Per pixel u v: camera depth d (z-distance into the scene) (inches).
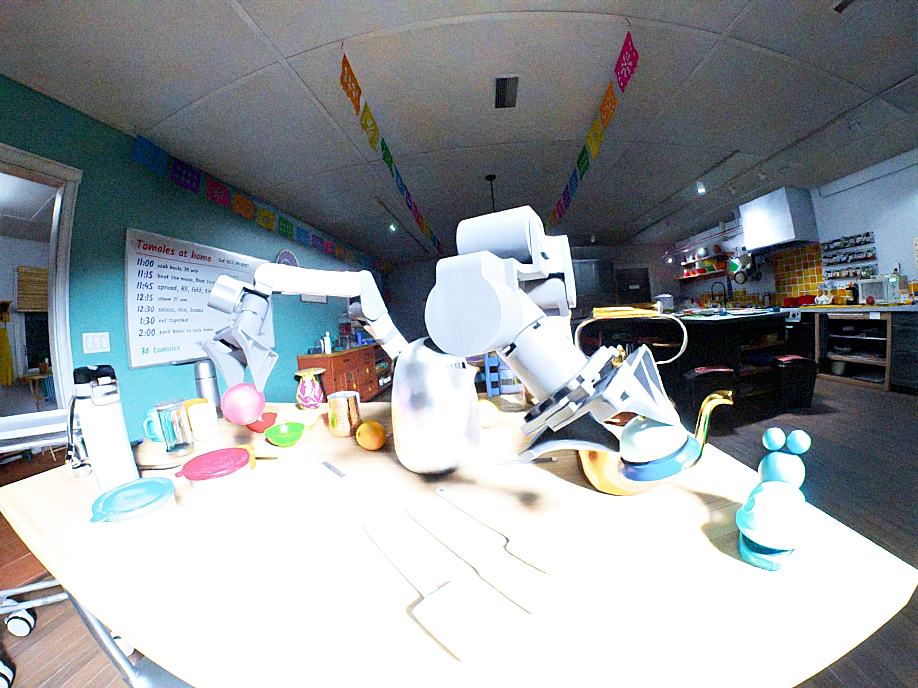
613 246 247.95
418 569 10.36
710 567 7.66
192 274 68.25
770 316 84.68
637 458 8.76
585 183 119.03
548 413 7.97
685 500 12.16
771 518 6.95
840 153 62.55
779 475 8.11
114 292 44.10
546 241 15.09
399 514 14.51
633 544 10.21
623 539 10.67
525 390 33.88
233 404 15.76
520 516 13.71
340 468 20.10
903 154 45.86
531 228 9.46
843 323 90.75
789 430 61.97
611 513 12.69
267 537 11.14
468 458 18.98
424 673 5.64
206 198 72.35
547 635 6.74
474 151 90.29
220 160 67.45
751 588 6.01
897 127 36.69
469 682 5.33
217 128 54.17
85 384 10.62
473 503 15.32
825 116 47.83
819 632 3.28
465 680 5.40
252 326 18.96
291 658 5.53
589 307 250.40
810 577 5.14
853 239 79.53
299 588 8.69
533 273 9.66
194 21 25.67
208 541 9.87
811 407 70.04
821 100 42.63
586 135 81.56
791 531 6.22
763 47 34.66
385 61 48.29
